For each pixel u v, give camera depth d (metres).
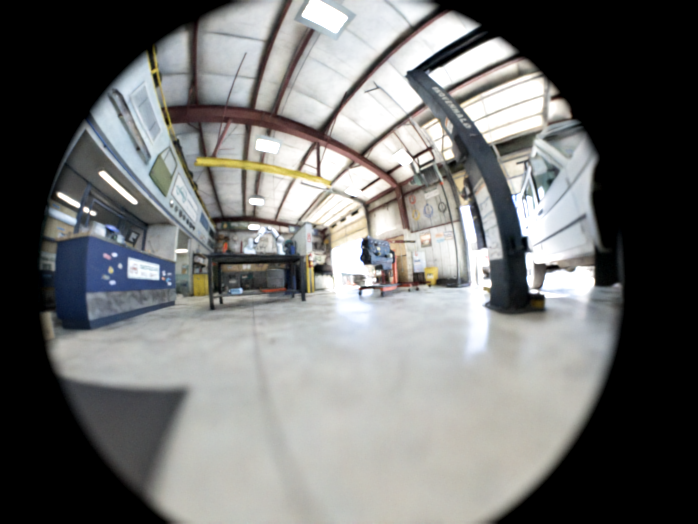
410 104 1.730
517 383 0.151
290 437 0.200
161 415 0.121
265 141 2.370
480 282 2.588
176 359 0.398
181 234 3.431
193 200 3.348
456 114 0.634
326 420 0.258
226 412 0.233
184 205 2.801
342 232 8.897
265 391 0.357
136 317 0.786
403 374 0.410
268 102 1.828
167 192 1.753
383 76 1.164
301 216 9.062
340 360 0.567
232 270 7.558
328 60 0.915
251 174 4.581
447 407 0.215
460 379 0.293
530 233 0.839
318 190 6.147
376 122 2.498
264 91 1.488
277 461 0.135
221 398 0.279
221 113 1.488
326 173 4.980
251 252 2.182
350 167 4.429
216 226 7.024
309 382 0.421
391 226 5.655
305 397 0.345
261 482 0.083
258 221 8.546
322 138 3.047
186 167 2.276
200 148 2.369
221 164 1.740
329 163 4.386
